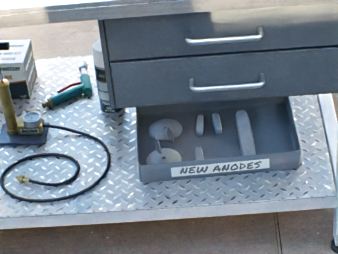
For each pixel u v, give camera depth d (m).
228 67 2.127
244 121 2.582
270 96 2.192
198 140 2.563
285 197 2.378
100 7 2.007
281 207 2.394
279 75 2.142
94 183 2.459
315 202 2.386
